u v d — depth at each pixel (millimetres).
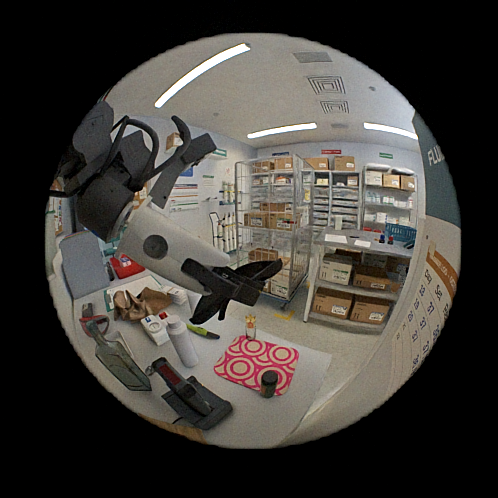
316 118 2097
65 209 589
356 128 2090
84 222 88
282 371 313
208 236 3234
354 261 1711
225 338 438
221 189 3337
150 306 540
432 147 74
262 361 350
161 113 1668
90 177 84
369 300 1259
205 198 3015
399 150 2146
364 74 571
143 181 123
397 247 1091
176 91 1218
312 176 1987
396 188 2262
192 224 2853
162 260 117
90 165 72
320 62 692
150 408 143
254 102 1762
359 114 1569
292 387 264
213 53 643
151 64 460
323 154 3285
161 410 154
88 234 516
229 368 325
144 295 529
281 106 1849
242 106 1876
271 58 781
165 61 534
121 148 107
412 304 163
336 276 1384
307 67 851
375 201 2702
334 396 354
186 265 133
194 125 2379
